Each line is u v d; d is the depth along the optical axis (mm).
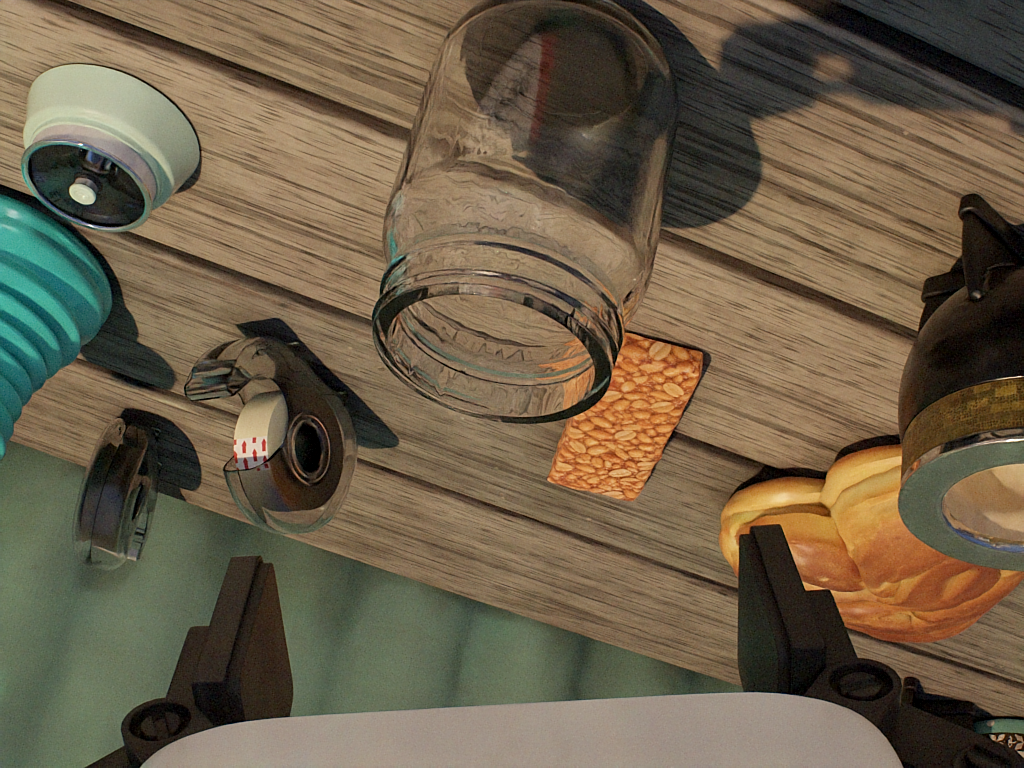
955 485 455
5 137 536
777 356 553
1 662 734
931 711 809
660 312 545
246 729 176
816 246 492
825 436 595
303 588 813
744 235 496
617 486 640
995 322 413
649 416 583
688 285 527
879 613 628
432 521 744
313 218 540
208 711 208
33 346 572
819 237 488
